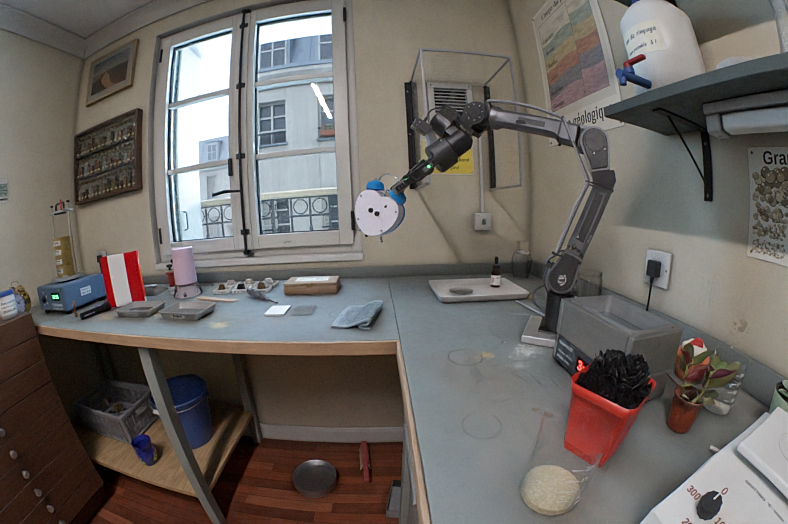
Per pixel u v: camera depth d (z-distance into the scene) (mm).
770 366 179
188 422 1063
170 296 1085
